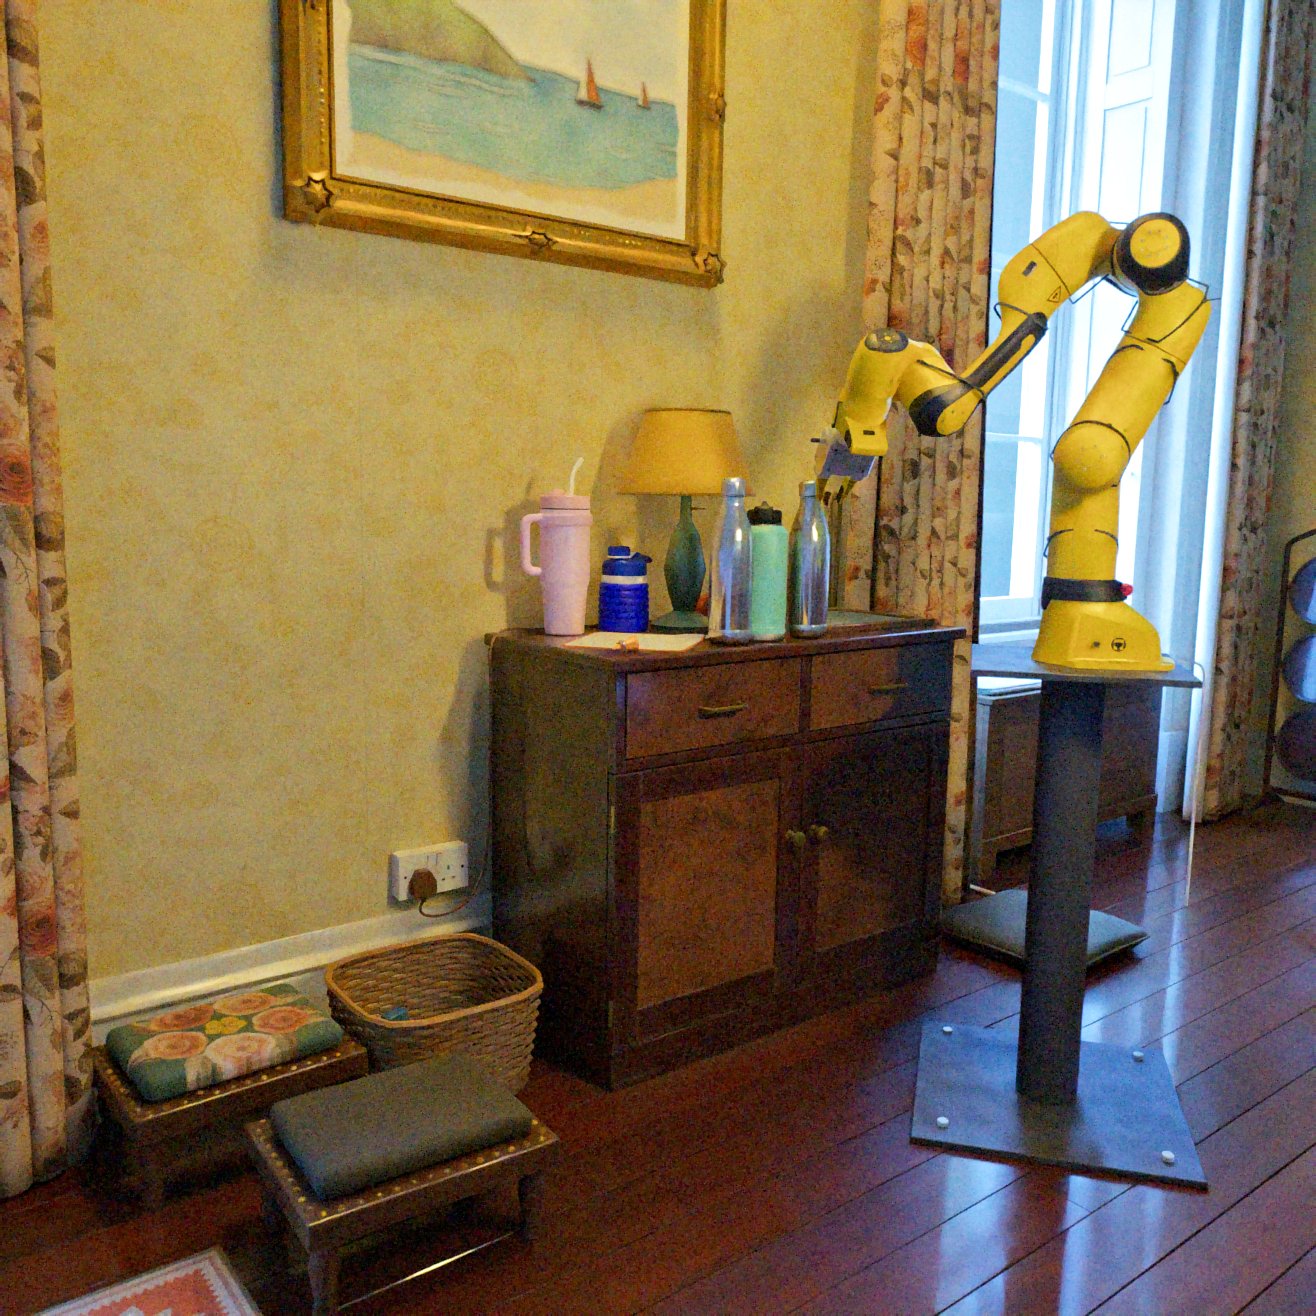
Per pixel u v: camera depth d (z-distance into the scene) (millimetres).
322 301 2003
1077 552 1871
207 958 2008
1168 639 3893
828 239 2725
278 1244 1615
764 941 2237
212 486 1926
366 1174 1484
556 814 2111
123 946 1926
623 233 2335
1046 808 1949
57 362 1763
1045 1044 1990
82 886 1758
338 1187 1463
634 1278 1557
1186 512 3869
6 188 1556
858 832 2371
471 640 2263
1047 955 1971
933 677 2448
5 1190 1695
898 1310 1504
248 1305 1487
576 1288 1536
